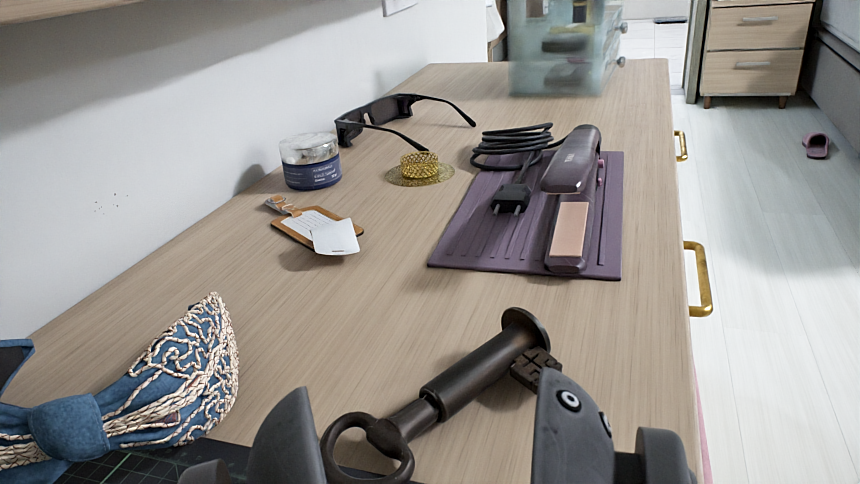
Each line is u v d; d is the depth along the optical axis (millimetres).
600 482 93
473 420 337
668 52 4755
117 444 302
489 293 452
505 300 442
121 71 522
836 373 1437
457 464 311
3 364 377
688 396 341
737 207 2253
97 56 498
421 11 1201
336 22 875
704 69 3244
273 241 562
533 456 91
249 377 387
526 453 314
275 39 734
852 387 1393
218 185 652
